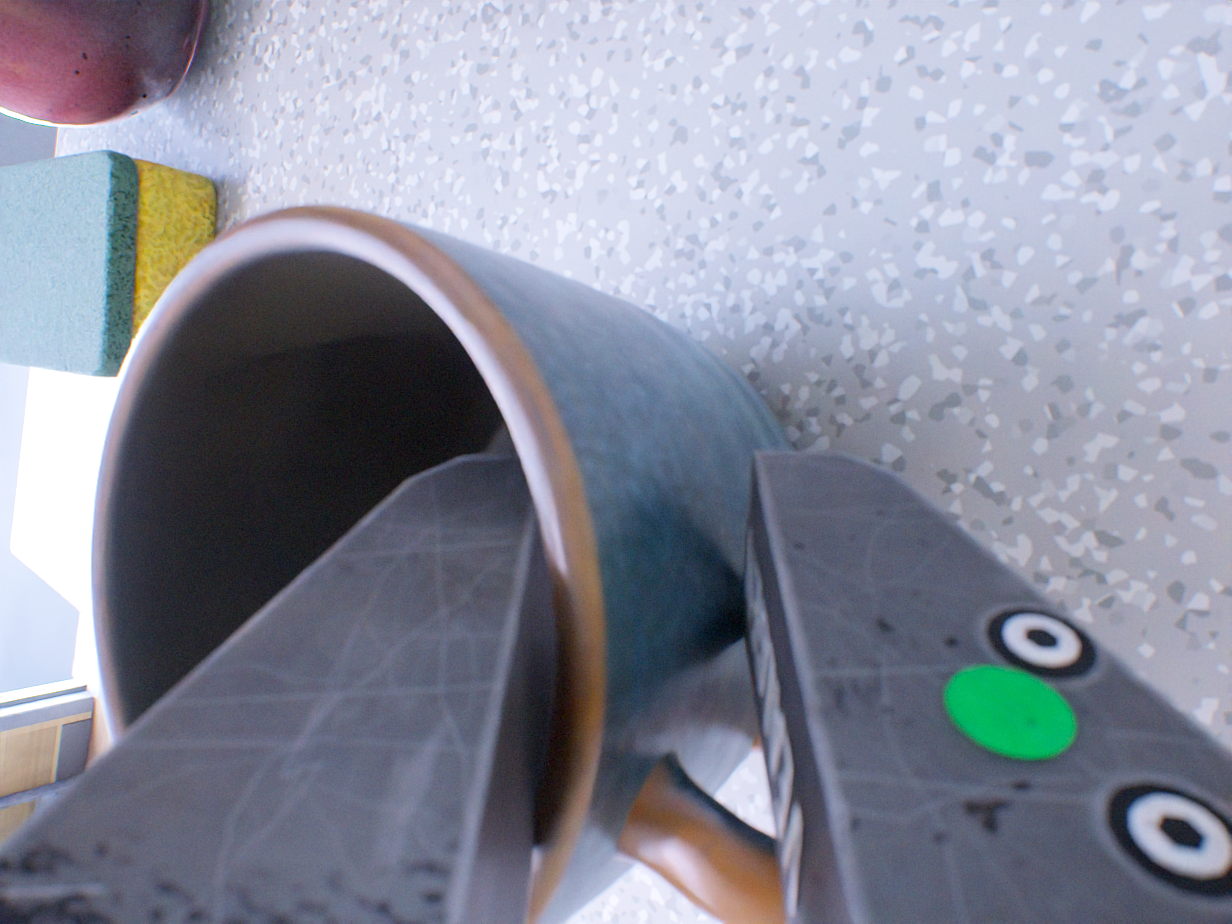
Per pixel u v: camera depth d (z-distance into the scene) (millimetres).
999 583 76
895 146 148
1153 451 127
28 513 351
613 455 88
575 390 88
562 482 81
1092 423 132
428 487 93
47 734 2185
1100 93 130
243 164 260
